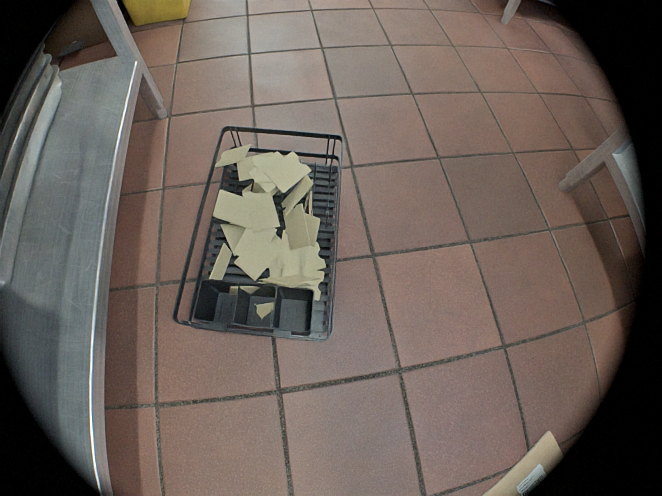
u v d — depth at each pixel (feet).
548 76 3.179
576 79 3.229
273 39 3.190
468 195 2.446
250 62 3.032
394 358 1.933
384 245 2.246
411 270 2.174
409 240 2.268
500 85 3.032
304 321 1.973
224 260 1.972
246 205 1.999
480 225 2.338
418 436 1.744
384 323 2.020
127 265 2.127
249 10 3.432
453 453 1.701
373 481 1.639
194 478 1.612
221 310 1.928
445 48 3.241
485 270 2.188
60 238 1.501
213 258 2.066
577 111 2.967
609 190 2.547
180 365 1.873
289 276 1.864
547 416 1.773
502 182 2.514
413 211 2.368
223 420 1.756
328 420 1.776
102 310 1.421
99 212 1.570
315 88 2.883
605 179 2.598
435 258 2.216
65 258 1.458
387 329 2.005
